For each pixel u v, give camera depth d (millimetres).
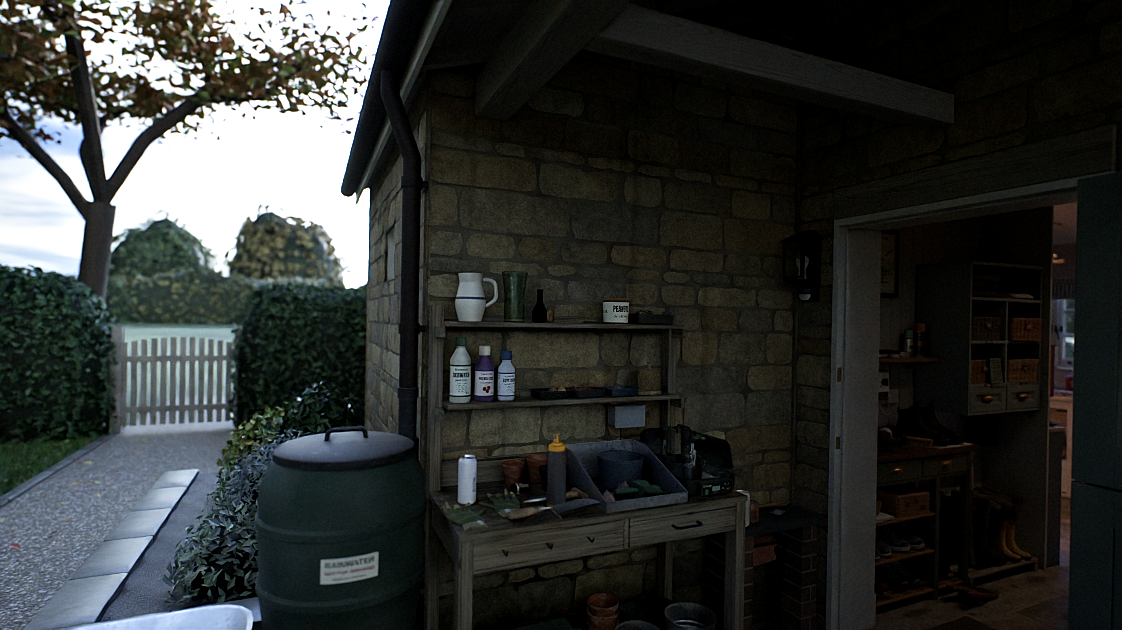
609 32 1649
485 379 2205
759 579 2967
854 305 2839
